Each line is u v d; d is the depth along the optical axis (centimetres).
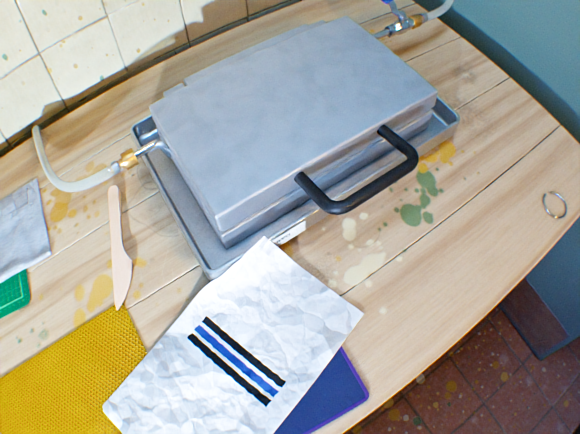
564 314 105.5
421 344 52.7
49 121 81.8
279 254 57.7
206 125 59.0
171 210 58.4
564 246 96.3
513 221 60.9
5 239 62.0
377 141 62.1
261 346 53.2
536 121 71.3
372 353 52.5
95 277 59.1
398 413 122.2
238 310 55.7
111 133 73.0
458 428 117.9
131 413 49.0
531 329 123.1
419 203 63.2
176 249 61.0
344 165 60.7
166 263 59.9
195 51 83.1
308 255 59.8
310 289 56.8
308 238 61.1
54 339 54.3
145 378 51.4
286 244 60.7
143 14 78.2
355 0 90.8
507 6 78.5
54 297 57.6
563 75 74.5
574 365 123.2
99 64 80.3
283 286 57.2
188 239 56.0
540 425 114.5
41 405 49.1
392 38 83.2
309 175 57.1
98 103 77.4
